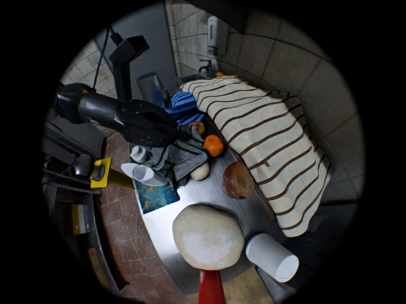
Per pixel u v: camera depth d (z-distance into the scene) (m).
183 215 0.192
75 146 0.692
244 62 0.347
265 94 0.284
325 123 0.172
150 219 0.223
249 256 0.154
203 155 0.256
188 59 0.826
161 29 0.545
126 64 0.073
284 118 0.216
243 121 0.227
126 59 0.060
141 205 0.238
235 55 0.358
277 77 0.259
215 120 0.267
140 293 0.429
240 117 0.231
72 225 0.397
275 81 0.279
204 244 0.145
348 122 0.096
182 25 0.466
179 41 0.717
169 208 0.239
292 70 0.187
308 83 0.165
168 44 0.767
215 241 0.149
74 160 0.193
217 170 0.284
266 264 0.099
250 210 0.232
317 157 0.193
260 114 0.224
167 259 0.174
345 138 0.118
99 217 0.852
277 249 0.111
